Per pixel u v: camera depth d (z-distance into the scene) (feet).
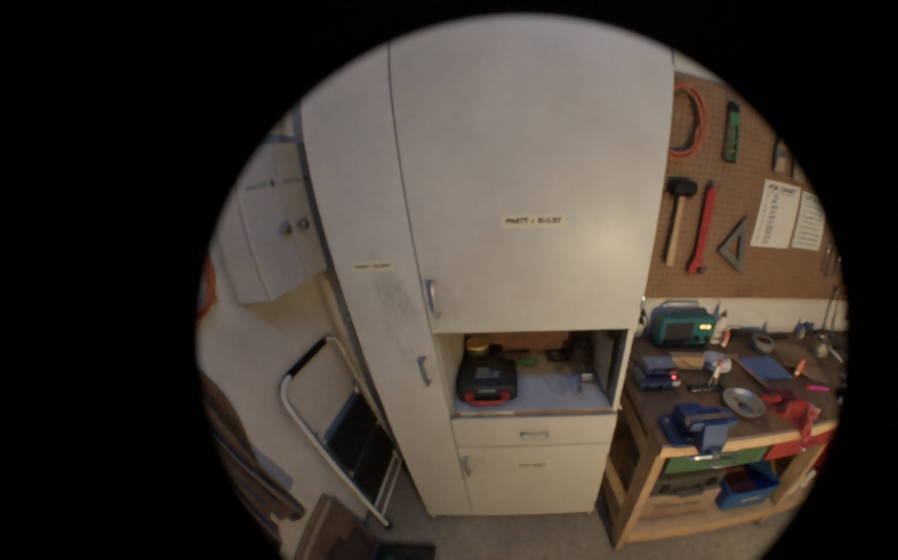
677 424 2.814
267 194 2.335
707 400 3.184
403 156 1.996
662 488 3.704
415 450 3.715
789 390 3.176
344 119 1.828
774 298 4.162
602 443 3.714
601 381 3.624
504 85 1.779
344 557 3.618
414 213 2.216
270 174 2.328
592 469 4.010
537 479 4.103
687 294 4.038
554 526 4.703
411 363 2.974
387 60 1.636
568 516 4.850
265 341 2.904
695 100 2.634
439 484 4.140
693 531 4.105
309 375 3.647
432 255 2.397
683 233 3.583
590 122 1.911
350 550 3.786
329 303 4.063
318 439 3.542
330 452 3.977
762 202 3.342
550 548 4.383
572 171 2.086
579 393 3.616
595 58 1.683
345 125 1.851
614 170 2.083
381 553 4.237
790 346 4.084
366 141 1.924
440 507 4.503
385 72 1.682
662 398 3.250
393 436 5.360
